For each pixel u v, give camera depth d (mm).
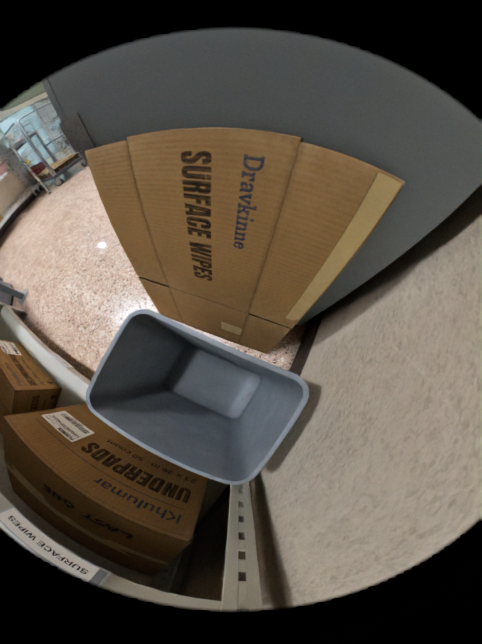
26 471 105
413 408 102
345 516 72
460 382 68
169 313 548
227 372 541
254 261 239
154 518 125
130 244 296
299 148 95
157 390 466
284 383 318
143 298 617
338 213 137
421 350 124
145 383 420
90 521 89
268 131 88
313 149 91
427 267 141
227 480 201
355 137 69
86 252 696
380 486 75
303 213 153
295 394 264
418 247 160
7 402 219
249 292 308
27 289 658
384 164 79
